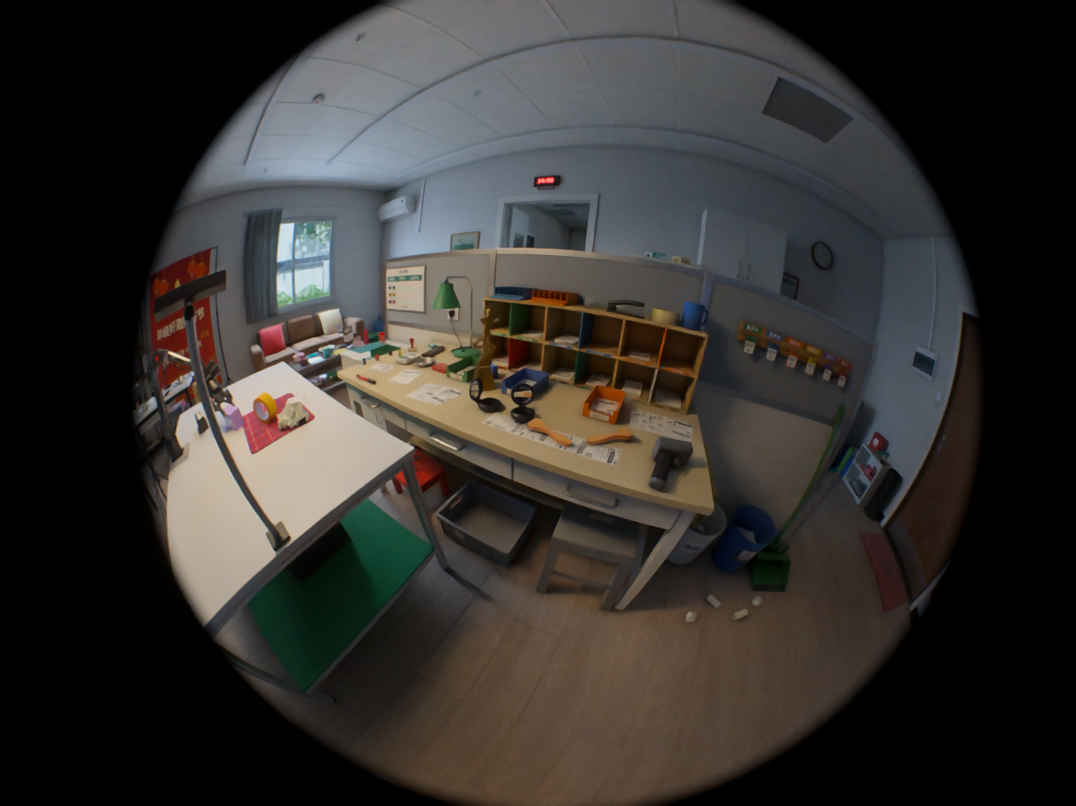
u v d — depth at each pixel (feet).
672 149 5.575
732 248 5.578
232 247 3.165
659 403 3.094
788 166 3.463
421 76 2.151
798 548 3.197
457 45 1.410
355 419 2.368
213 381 1.184
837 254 4.485
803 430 2.862
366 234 10.087
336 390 7.306
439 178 8.760
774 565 3.004
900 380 3.099
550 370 3.769
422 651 1.782
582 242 22.729
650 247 7.326
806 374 2.619
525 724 1.122
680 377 3.379
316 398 2.586
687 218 6.493
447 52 1.560
